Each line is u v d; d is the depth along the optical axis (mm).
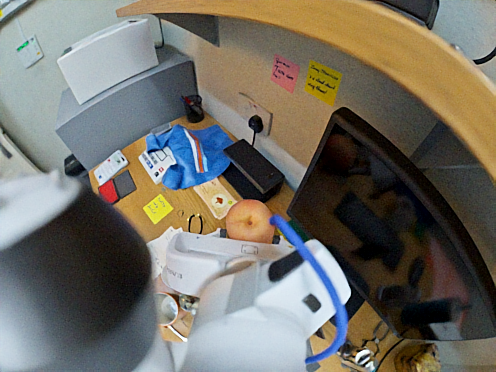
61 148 1071
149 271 53
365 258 288
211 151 666
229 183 613
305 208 383
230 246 226
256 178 518
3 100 485
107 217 50
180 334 384
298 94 390
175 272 181
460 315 106
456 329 109
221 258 203
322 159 272
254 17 85
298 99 399
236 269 184
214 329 93
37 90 666
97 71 482
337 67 271
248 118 599
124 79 583
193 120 770
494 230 105
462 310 104
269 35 338
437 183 207
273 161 639
